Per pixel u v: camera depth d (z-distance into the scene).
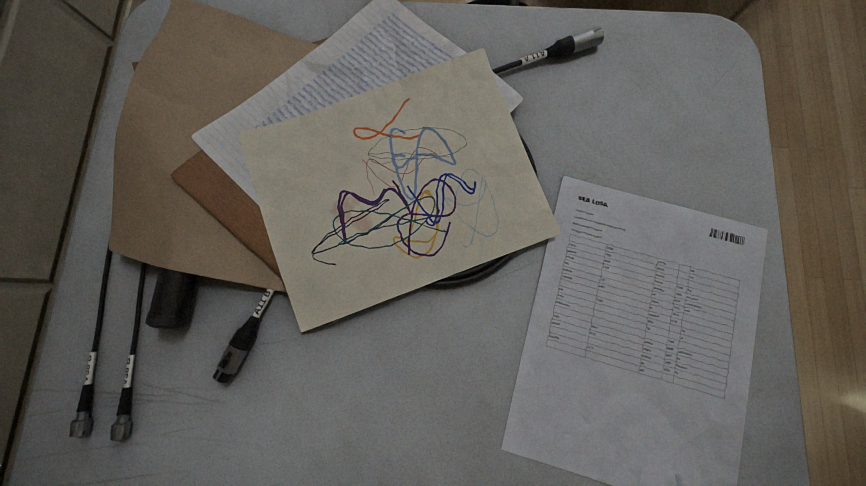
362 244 0.337
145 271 0.356
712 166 0.364
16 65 0.338
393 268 0.337
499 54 0.392
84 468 0.326
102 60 0.421
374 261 0.336
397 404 0.329
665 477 0.305
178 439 0.328
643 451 0.315
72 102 0.391
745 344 0.331
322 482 0.319
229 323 0.346
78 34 0.392
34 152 0.357
